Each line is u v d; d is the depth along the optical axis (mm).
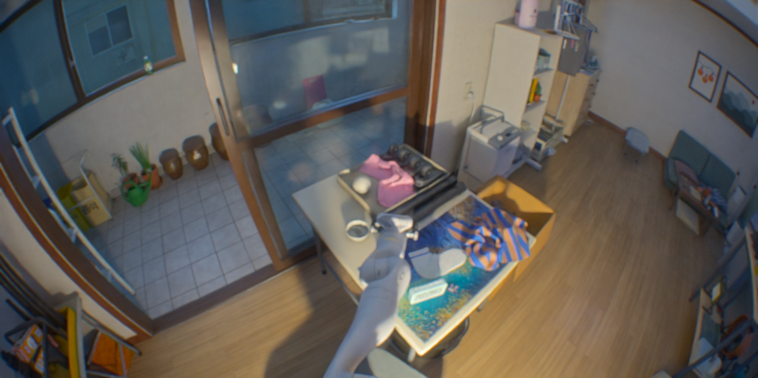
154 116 1972
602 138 2733
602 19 2445
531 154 2319
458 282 813
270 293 1415
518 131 1641
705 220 1382
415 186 1153
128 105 1759
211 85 827
